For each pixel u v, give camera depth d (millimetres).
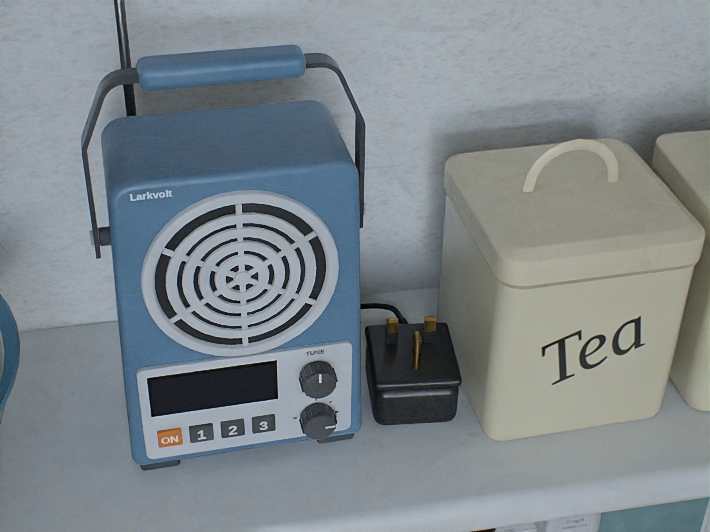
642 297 605
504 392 623
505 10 664
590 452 642
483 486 619
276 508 603
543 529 887
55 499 606
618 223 593
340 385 612
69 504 603
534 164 608
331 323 590
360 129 563
